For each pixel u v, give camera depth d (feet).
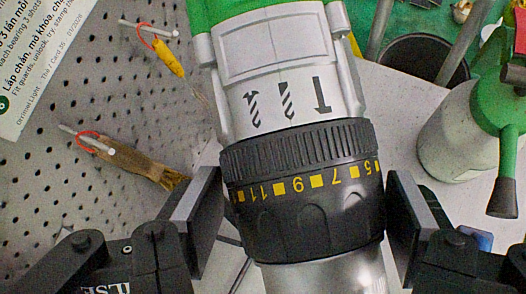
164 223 0.313
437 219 0.335
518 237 1.790
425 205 0.334
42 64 0.927
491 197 1.174
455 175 1.726
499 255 0.282
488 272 0.265
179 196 0.386
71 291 0.250
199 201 0.351
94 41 1.077
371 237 0.364
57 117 1.053
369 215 0.363
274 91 0.353
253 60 0.350
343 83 0.381
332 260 0.353
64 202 1.216
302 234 0.350
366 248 0.365
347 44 0.397
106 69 1.177
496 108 1.218
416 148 1.999
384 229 0.392
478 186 1.893
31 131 0.977
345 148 0.353
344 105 0.365
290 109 0.350
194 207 0.342
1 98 0.844
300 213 0.350
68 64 1.017
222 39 0.362
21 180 1.001
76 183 1.243
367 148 0.374
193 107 1.861
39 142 1.020
